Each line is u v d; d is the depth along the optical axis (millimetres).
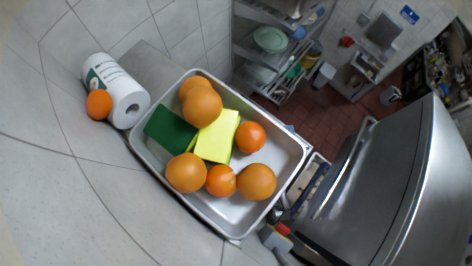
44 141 97
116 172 197
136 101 339
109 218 112
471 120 738
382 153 496
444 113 304
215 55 984
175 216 233
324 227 539
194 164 264
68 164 114
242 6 711
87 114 258
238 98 337
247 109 345
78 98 268
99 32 346
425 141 301
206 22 708
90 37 331
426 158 272
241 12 751
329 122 2299
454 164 254
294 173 294
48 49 233
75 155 135
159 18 495
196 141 336
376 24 1155
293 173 295
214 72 1123
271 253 417
